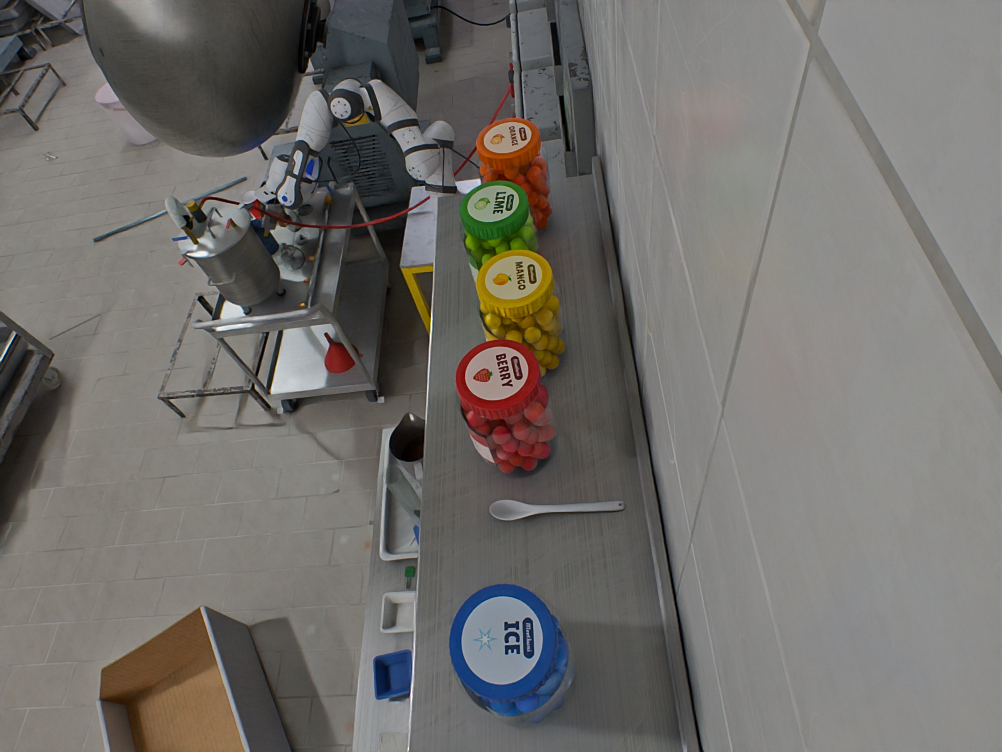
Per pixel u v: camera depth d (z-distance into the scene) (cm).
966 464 10.7
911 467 12.5
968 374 10.4
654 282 47.8
